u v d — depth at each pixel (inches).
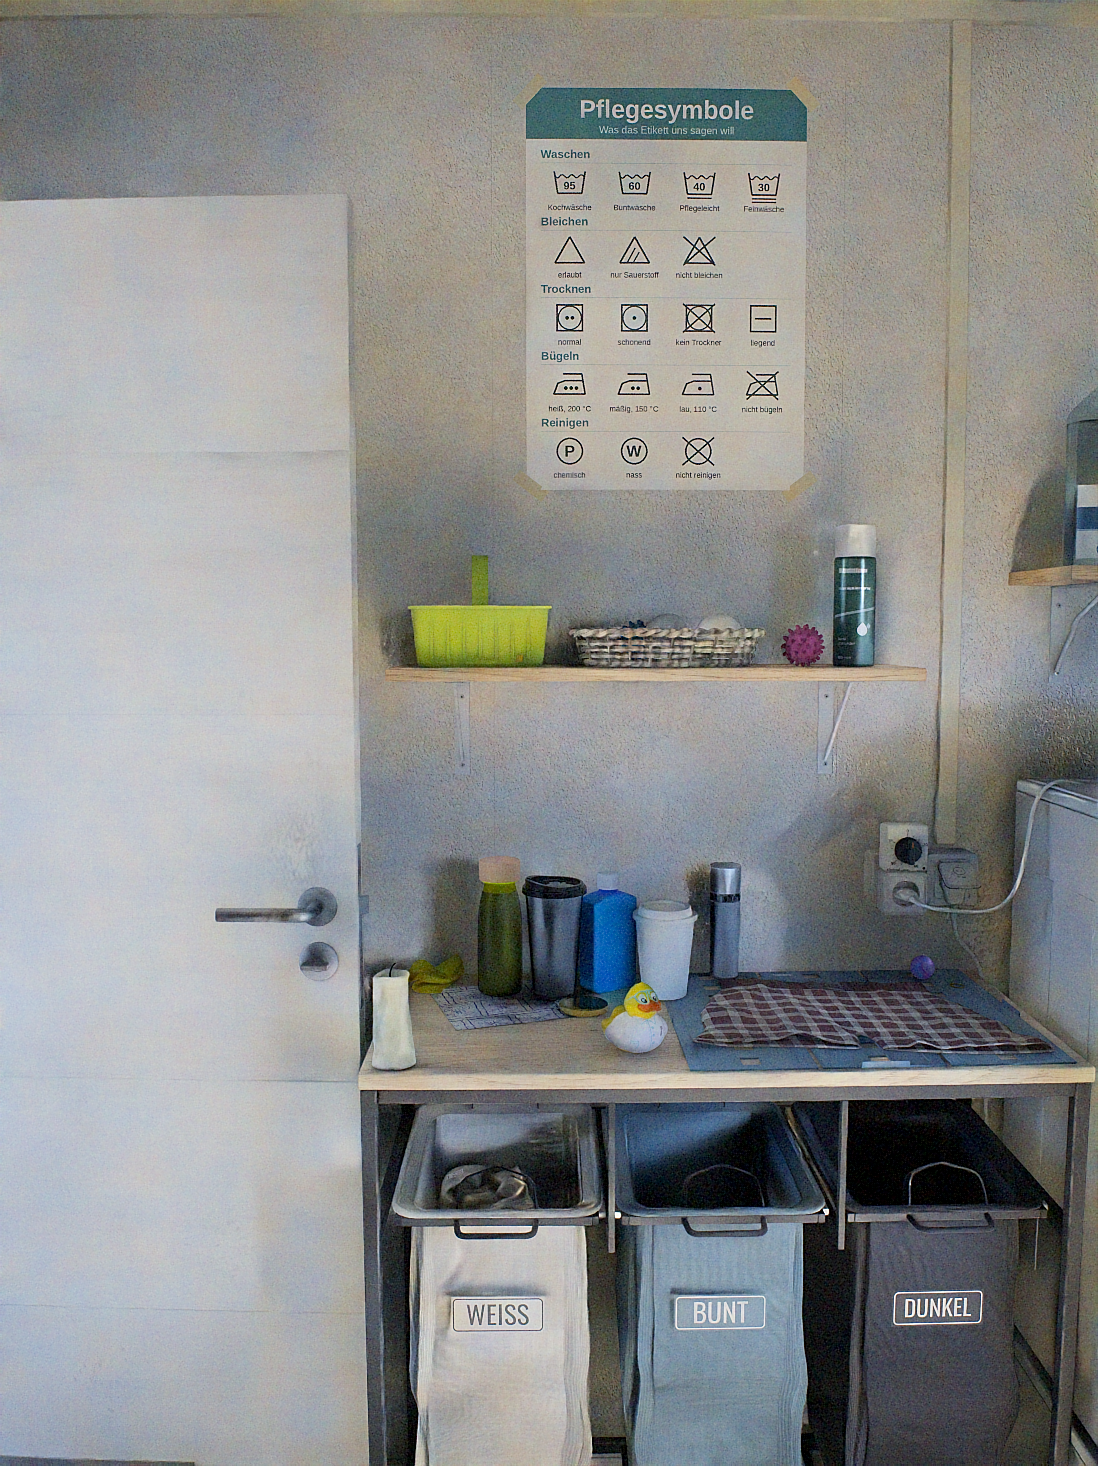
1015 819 69.57
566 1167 69.65
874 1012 62.78
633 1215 57.38
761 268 68.53
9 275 61.21
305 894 63.44
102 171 67.56
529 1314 58.24
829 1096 55.75
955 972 70.91
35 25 66.77
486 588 67.86
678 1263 58.41
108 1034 64.69
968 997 66.05
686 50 67.46
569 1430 59.20
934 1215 57.51
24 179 67.52
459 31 67.18
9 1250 65.93
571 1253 58.35
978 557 70.27
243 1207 65.40
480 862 66.56
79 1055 64.83
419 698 70.51
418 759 70.82
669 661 63.37
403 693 70.47
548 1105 70.33
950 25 67.35
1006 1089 55.86
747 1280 58.49
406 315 68.55
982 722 71.14
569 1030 61.24
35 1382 66.62
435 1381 58.71
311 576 62.27
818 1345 65.69
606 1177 62.61
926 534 70.11
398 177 67.85
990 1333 58.69
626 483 69.33
